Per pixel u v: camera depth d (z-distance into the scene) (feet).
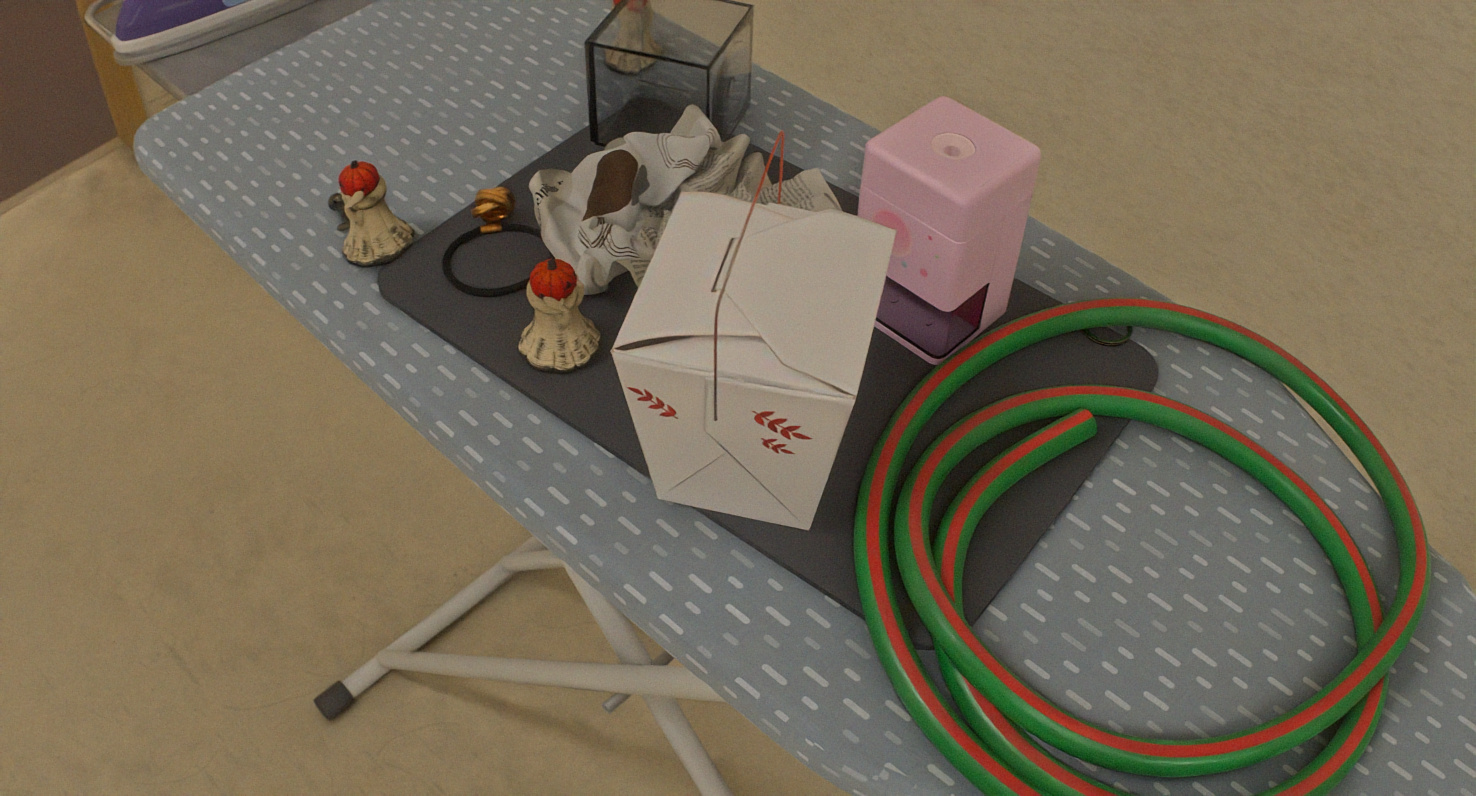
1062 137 2.986
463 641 5.036
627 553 1.938
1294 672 1.816
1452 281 2.414
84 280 6.396
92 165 7.079
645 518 1.984
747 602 1.886
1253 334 2.229
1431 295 2.470
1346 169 2.468
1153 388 2.202
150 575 5.164
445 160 2.573
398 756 4.677
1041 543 1.972
